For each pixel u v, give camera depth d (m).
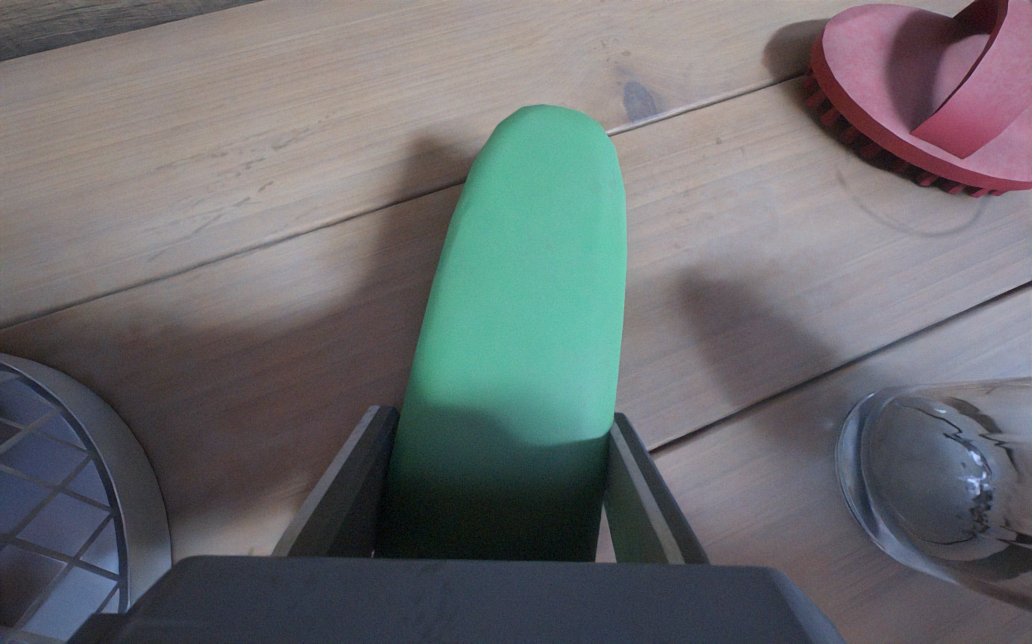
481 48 0.222
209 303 0.177
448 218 0.194
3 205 0.185
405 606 0.051
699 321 0.186
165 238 0.184
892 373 0.184
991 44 0.172
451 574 0.055
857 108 0.198
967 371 0.186
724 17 0.237
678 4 0.238
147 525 0.144
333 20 0.222
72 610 0.145
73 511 0.153
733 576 0.057
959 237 0.205
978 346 0.190
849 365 0.186
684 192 0.204
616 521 0.102
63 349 0.169
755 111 0.220
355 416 0.168
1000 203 0.212
